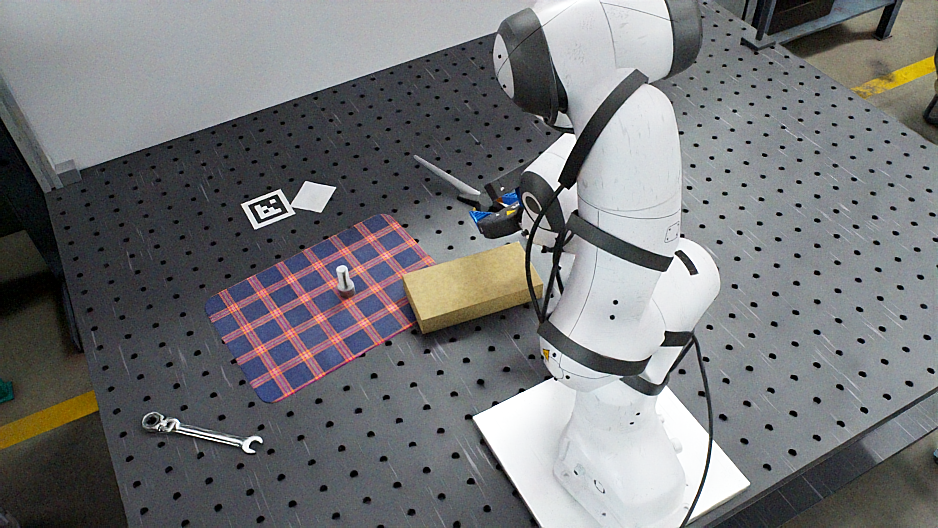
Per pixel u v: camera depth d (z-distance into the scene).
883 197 1.581
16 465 2.061
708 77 1.882
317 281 1.490
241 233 1.589
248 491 1.211
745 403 1.283
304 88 1.889
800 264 1.470
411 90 1.898
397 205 1.625
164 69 1.690
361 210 1.620
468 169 1.692
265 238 1.576
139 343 1.409
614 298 0.868
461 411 1.286
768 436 1.232
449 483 1.201
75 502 1.983
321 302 1.454
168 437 1.276
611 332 0.879
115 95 1.675
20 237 2.645
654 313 0.911
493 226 1.354
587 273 0.880
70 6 1.518
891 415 1.255
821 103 1.796
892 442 1.746
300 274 1.504
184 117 1.786
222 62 1.744
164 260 1.548
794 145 1.701
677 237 0.858
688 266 0.945
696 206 1.586
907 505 1.886
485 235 1.373
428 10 1.916
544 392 1.283
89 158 1.739
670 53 0.802
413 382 1.329
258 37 1.747
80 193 1.693
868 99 2.958
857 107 1.780
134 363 1.380
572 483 1.163
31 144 1.615
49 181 1.695
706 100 1.822
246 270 1.519
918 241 1.496
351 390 1.322
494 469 1.213
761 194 1.602
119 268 1.537
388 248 1.541
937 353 1.323
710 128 1.752
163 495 1.207
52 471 2.045
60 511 1.968
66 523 1.946
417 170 1.697
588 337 0.881
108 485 2.011
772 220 1.550
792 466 1.196
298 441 1.261
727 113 1.786
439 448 1.242
